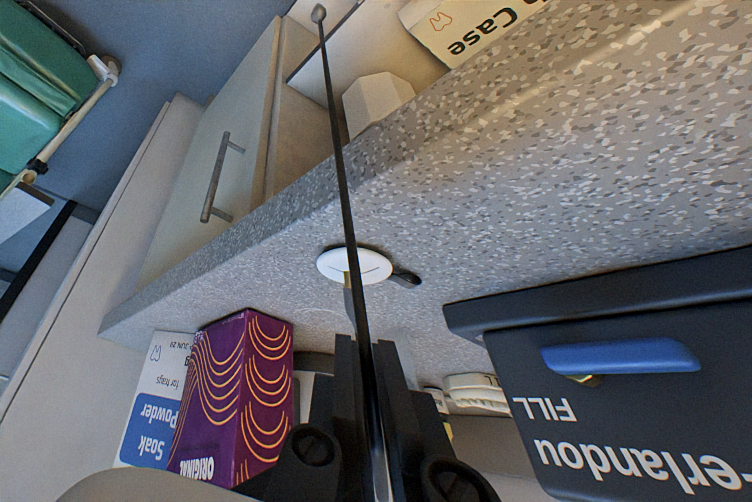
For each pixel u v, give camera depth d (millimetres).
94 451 560
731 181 120
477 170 141
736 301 138
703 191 126
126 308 499
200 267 307
